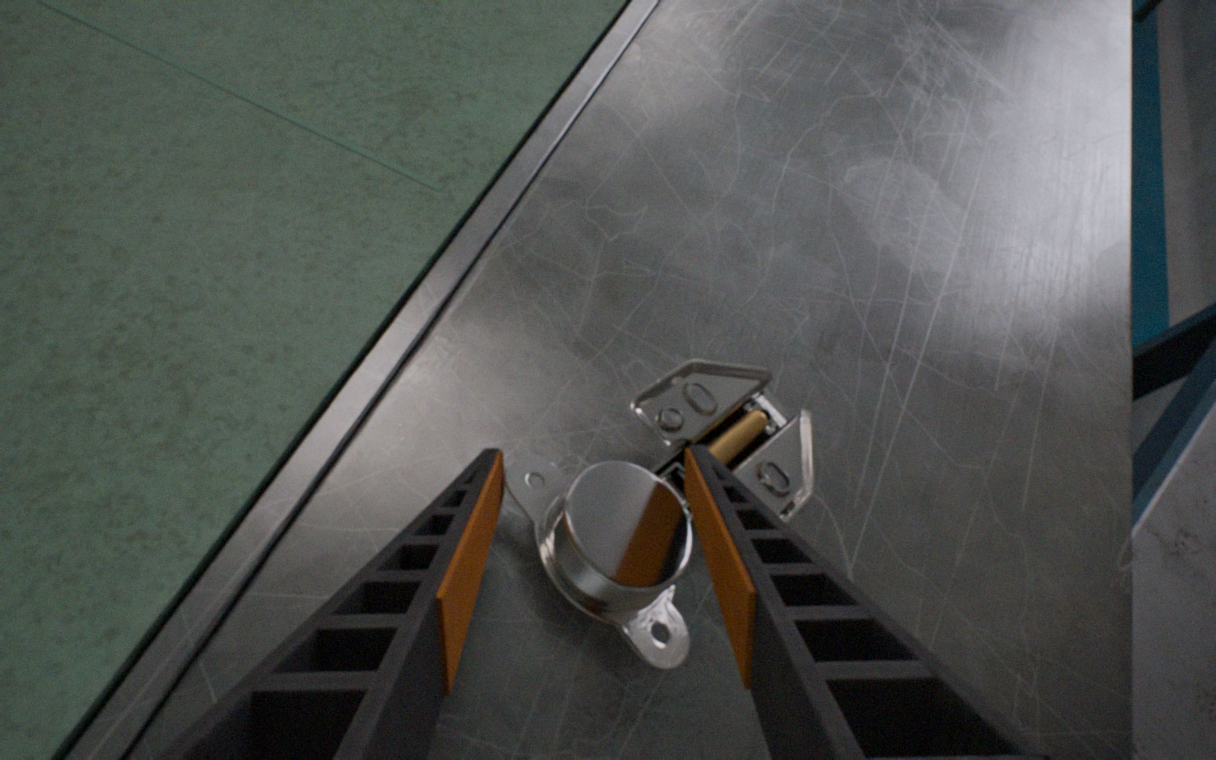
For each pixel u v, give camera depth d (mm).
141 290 196
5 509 163
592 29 293
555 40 284
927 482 220
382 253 218
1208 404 415
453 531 121
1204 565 351
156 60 237
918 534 211
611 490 161
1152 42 1993
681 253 246
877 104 310
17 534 161
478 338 213
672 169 265
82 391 180
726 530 122
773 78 304
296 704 79
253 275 206
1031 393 247
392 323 208
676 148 271
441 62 265
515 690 168
